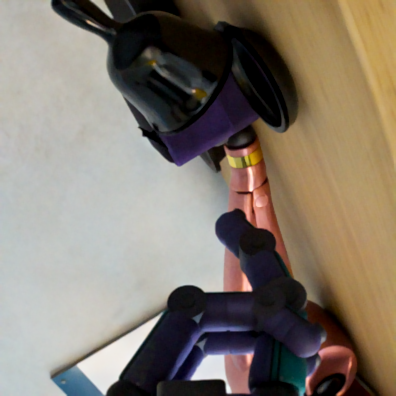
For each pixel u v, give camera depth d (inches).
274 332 6.15
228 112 12.72
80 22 8.68
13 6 19.98
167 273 26.52
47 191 23.20
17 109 21.54
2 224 23.08
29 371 26.22
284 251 16.23
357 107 8.12
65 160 22.96
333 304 18.04
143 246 25.59
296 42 8.80
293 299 6.51
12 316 24.82
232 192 15.28
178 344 6.03
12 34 20.37
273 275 6.81
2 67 20.73
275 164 14.80
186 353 6.13
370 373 18.55
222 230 7.53
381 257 10.92
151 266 26.11
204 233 26.33
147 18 9.02
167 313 6.28
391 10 6.97
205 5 12.10
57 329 25.81
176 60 8.94
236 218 7.54
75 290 25.34
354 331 17.27
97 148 23.21
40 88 21.53
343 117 8.84
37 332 25.54
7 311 24.65
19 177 22.59
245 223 7.50
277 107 10.85
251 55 9.54
